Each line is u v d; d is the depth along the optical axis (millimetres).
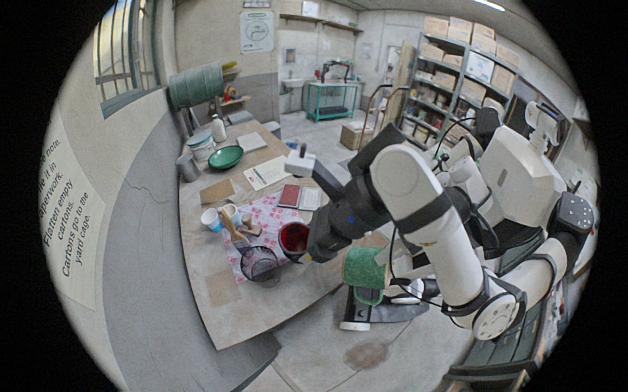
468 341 613
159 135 469
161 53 424
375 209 202
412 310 831
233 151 721
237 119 1043
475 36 791
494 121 262
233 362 244
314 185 625
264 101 1828
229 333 256
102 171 110
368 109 1437
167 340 117
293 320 920
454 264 143
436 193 136
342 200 232
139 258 176
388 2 1475
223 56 1128
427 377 491
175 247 369
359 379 593
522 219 152
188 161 538
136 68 221
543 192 97
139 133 284
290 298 344
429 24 1268
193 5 437
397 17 1842
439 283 164
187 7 413
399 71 2152
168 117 627
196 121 1333
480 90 1332
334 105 3655
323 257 266
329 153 2384
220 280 348
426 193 143
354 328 756
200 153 675
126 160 207
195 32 720
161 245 290
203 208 507
